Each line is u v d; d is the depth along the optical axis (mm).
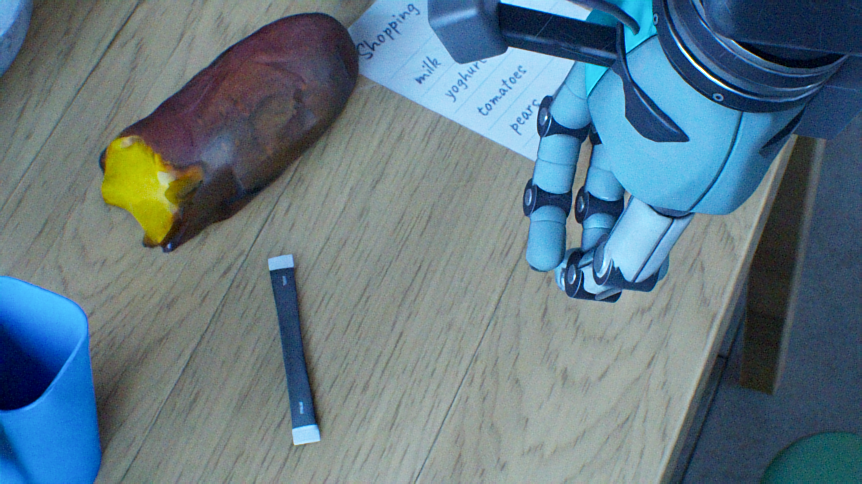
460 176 1033
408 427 940
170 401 956
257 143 1004
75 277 1005
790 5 565
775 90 594
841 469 1250
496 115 1057
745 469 1779
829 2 567
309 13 1036
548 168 699
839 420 1806
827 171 1987
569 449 928
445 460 928
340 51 1030
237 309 987
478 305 982
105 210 1031
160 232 992
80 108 1076
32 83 1090
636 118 623
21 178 1049
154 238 1000
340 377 959
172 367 968
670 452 925
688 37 593
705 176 620
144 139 984
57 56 1101
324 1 1117
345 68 1035
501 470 923
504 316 977
